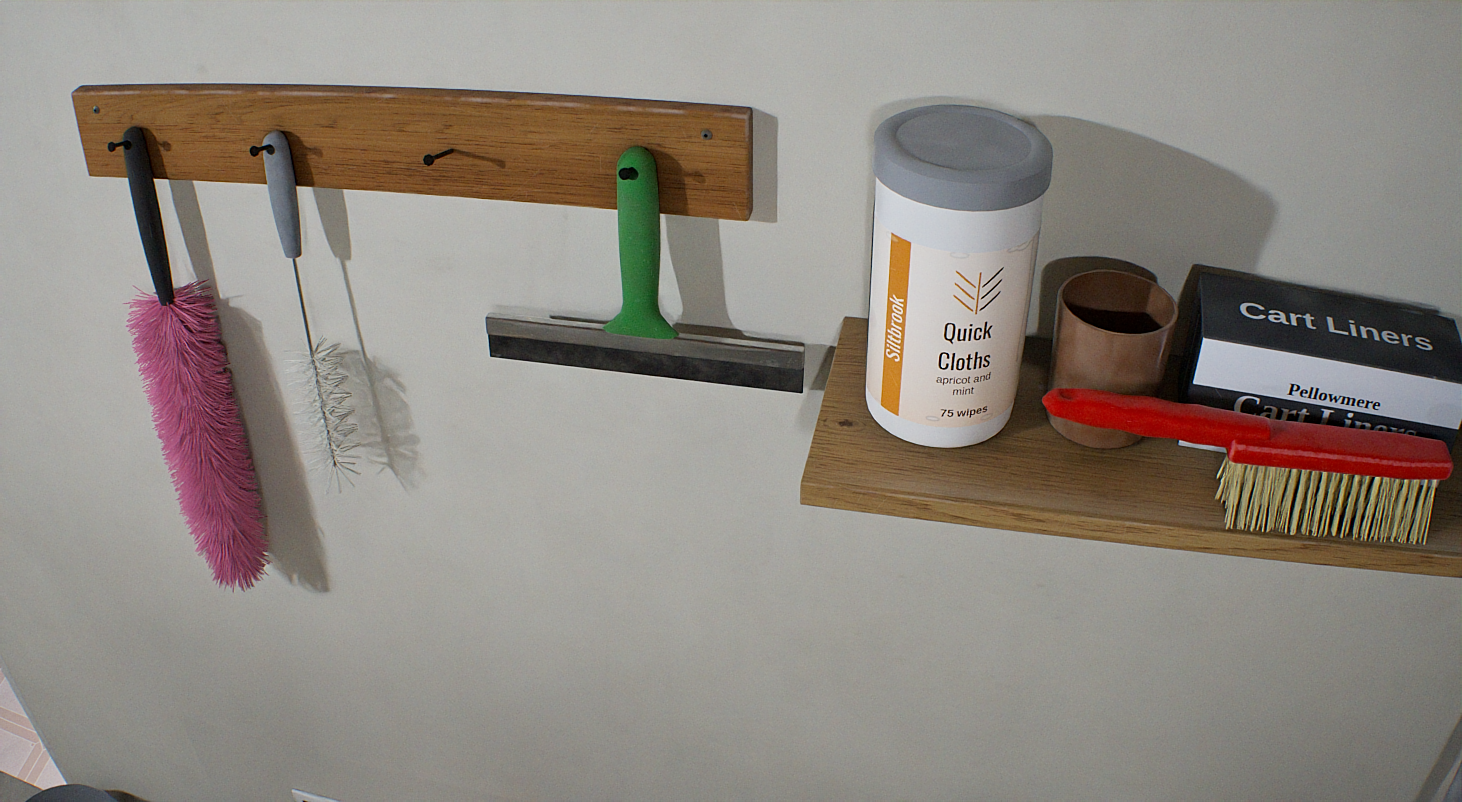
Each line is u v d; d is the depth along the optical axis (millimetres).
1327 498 769
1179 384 899
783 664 1234
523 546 1213
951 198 740
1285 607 1067
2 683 2198
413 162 964
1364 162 818
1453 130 785
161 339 1076
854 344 954
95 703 1613
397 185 979
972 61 846
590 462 1131
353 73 948
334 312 1092
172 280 1112
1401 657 1074
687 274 995
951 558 1110
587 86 917
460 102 925
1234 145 837
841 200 930
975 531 1087
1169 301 829
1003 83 851
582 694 1328
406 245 1034
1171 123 839
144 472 1281
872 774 1310
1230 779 1214
